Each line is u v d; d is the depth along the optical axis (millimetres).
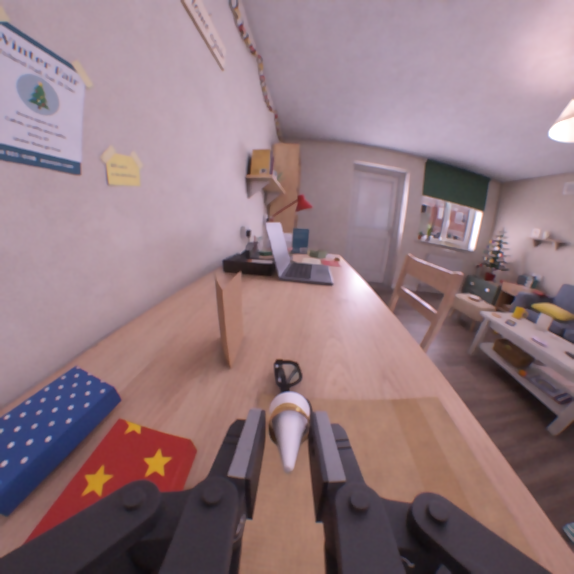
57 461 96
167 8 250
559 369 617
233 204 1075
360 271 3386
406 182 2618
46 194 187
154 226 480
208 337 387
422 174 2468
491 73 660
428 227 2790
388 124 1713
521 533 66
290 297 632
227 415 221
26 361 172
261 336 411
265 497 129
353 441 189
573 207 1213
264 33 743
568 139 517
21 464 71
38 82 122
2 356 140
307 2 538
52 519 52
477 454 148
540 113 750
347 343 401
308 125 2049
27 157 146
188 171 588
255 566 77
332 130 2118
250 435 56
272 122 1694
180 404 223
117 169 313
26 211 164
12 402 137
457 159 2060
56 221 213
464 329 1829
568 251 1317
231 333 307
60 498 64
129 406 199
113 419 174
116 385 225
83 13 124
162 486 96
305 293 675
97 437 147
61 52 129
